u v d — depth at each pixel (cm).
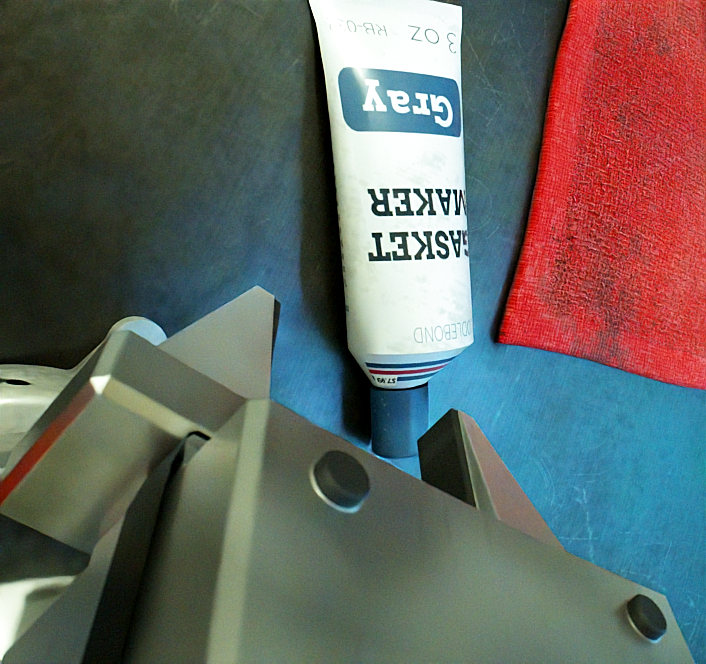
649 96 32.7
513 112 28.0
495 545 7.9
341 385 22.0
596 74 30.6
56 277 17.3
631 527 29.2
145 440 7.6
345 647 5.2
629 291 30.4
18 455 7.6
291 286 21.5
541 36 29.4
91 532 7.7
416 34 24.6
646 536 29.7
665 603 9.6
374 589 6.0
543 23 29.6
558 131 28.7
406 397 21.4
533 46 29.1
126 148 18.9
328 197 22.6
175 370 8.3
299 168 22.1
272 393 20.6
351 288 20.8
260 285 20.8
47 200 17.4
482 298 26.0
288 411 7.2
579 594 8.3
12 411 13.9
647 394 30.8
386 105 22.4
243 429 6.7
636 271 30.8
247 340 10.7
